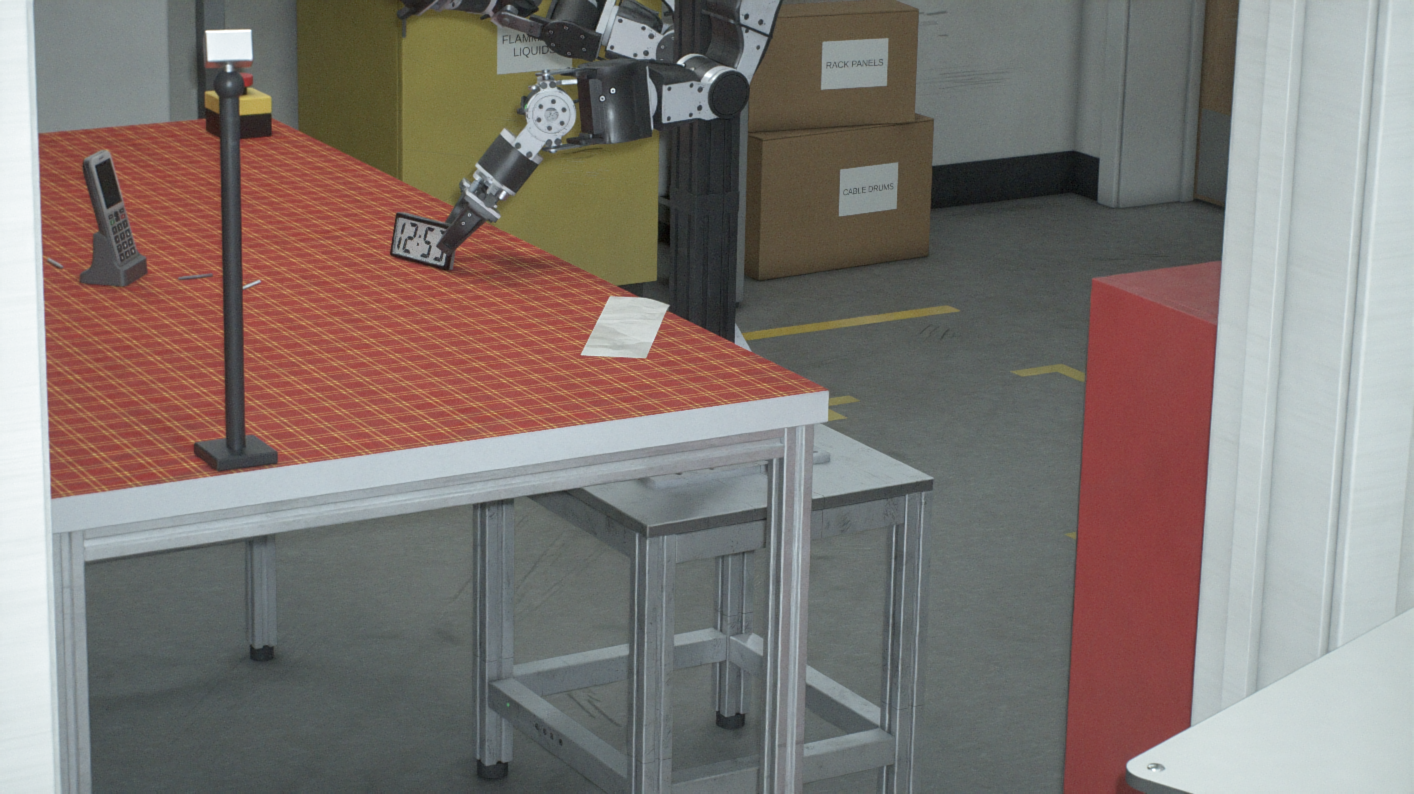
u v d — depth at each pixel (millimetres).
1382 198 2574
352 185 4153
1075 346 6442
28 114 1996
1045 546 5289
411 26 6188
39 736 2104
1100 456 3238
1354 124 2567
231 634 4832
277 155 4310
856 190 6958
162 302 3592
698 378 3352
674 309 4101
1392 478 2656
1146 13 7482
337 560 5153
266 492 3042
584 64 3779
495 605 4272
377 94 6306
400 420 3191
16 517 2058
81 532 2973
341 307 3588
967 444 5808
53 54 5762
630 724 3966
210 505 3018
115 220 3660
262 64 6611
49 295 3610
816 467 4097
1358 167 2572
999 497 5526
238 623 4876
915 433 5865
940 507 5468
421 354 3416
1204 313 3097
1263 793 2122
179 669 4694
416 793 4291
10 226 2008
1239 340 2720
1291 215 2645
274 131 4453
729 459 3296
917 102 7447
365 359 3393
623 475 3240
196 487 3006
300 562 5140
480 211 3695
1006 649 4841
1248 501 2717
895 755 4150
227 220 2991
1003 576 5147
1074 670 3321
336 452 3089
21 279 2020
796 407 3308
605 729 4513
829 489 4014
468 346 3449
